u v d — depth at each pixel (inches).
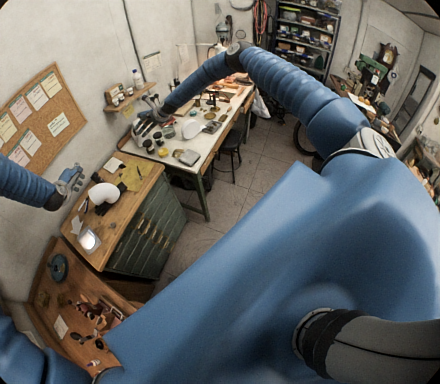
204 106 51.48
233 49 13.92
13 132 13.00
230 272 5.80
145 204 36.61
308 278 3.67
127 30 25.64
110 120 36.70
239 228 6.83
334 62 67.44
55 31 10.27
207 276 5.87
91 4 12.09
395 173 3.27
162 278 56.29
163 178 40.62
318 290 3.63
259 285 3.52
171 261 59.80
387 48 33.65
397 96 54.48
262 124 100.18
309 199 7.31
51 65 14.48
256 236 6.59
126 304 22.40
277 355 2.79
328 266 3.58
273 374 2.44
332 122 8.58
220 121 46.15
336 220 3.41
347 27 42.48
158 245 48.39
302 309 3.42
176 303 5.33
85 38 17.72
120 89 32.30
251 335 2.89
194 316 4.96
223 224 66.95
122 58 30.11
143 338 4.48
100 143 36.47
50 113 19.86
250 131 96.56
